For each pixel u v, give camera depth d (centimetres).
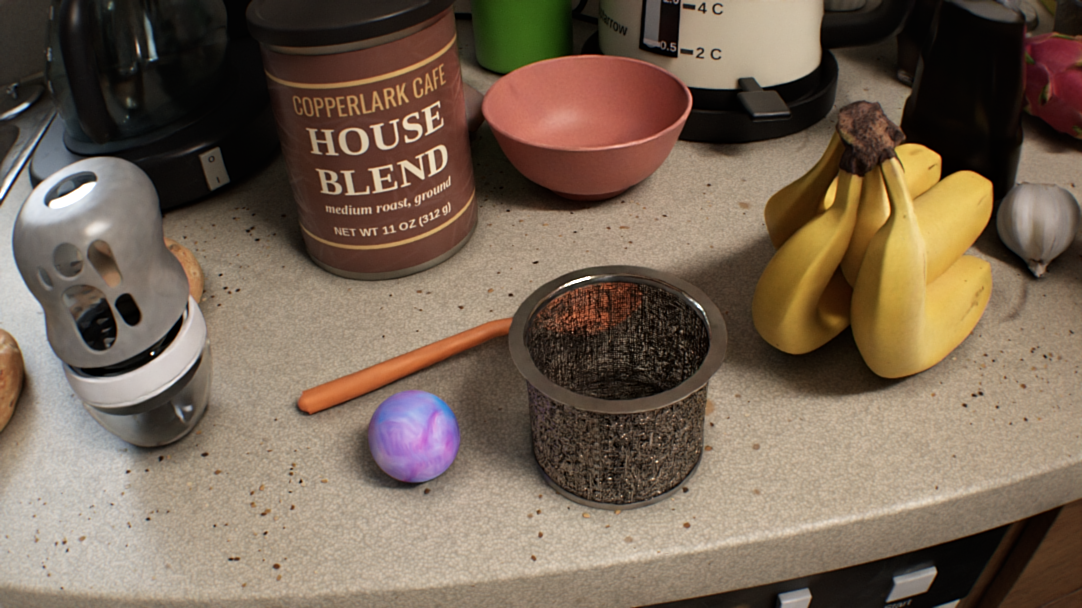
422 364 37.2
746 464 33.5
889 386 36.2
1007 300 40.1
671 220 46.5
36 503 32.5
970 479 31.8
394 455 31.4
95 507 32.6
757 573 32.4
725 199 47.9
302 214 43.0
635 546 30.9
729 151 51.9
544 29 58.9
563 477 32.2
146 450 35.2
